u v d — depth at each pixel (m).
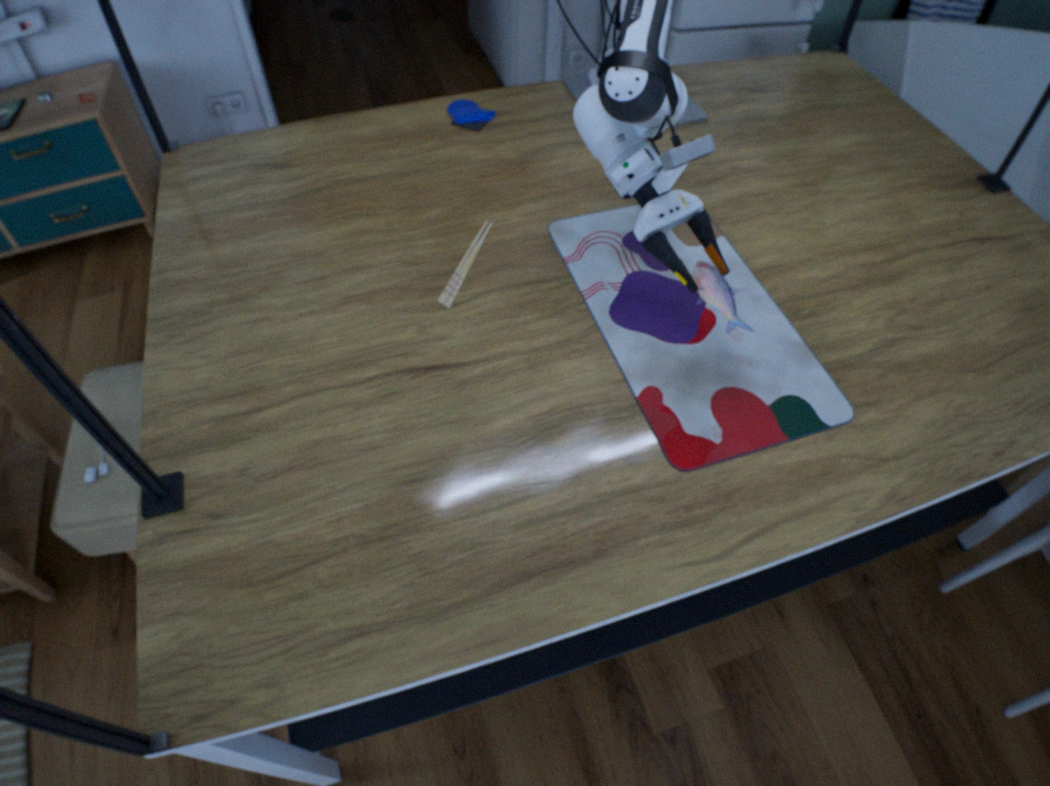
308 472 0.898
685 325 1.075
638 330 1.067
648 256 1.178
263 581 0.802
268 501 0.870
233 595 0.789
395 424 0.949
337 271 1.146
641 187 0.986
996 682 1.484
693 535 0.850
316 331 1.058
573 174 1.333
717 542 0.844
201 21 2.163
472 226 1.226
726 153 1.393
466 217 1.242
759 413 0.968
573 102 1.511
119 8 2.024
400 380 0.999
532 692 1.490
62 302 2.241
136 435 1.491
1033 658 1.516
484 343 1.048
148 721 0.693
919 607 1.611
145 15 2.076
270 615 0.776
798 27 2.221
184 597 0.785
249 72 2.374
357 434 0.938
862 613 1.604
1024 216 1.301
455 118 1.431
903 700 1.469
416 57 3.362
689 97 1.513
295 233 1.208
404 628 0.771
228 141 1.404
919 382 1.012
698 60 2.224
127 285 2.294
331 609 0.783
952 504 1.538
